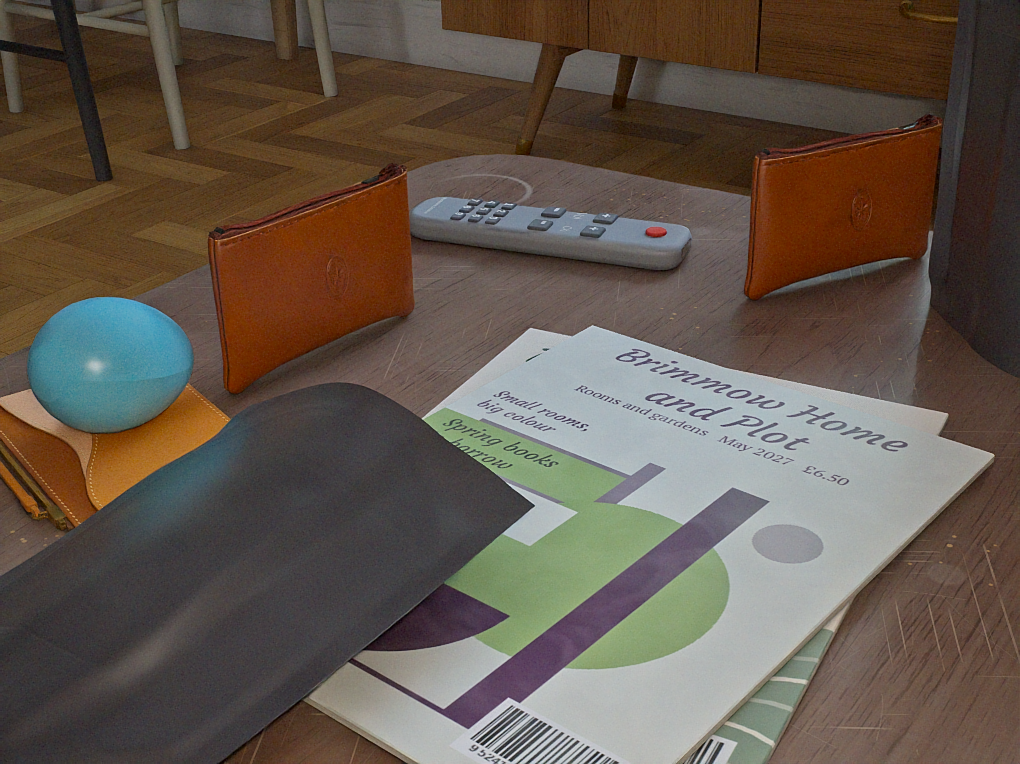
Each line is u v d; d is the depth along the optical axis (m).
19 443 0.622
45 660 0.438
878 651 0.486
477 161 0.967
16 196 2.185
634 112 2.515
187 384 0.660
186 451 0.603
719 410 0.626
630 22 2.040
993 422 0.628
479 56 2.748
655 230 0.797
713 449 0.596
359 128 2.464
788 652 0.475
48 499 0.582
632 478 0.576
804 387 0.653
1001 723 0.453
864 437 0.602
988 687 0.468
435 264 0.805
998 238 0.663
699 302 0.750
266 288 0.650
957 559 0.534
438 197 0.860
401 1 2.809
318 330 0.682
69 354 0.583
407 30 2.823
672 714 0.448
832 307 0.741
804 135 2.375
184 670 0.431
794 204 0.727
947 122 0.694
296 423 0.530
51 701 0.423
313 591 0.459
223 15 3.092
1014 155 0.645
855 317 0.729
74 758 0.408
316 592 0.459
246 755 0.447
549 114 2.515
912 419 0.623
